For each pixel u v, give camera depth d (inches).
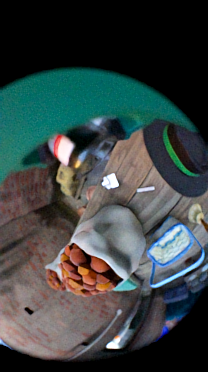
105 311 27.35
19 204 51.95
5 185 35.03
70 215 77.65
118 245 7.90
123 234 8.38
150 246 8.89
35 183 51.94
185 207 5.46
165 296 24.00
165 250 8.48
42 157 2.47
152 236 10.16
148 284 50.53
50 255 48.12
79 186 61.69
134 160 9.14
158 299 27.45
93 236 7.69
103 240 7.28
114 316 23.80
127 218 9.99
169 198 7.43
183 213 5.95
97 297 34.95
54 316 21.41
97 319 22.74
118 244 7.95
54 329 14.13
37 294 28.77
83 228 11.60
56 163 52.88
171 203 7.38
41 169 47.82
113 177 12.73
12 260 36.59
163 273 36.52
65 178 50.31
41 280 35.60
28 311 19.75
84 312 26.44
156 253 9.09
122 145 9.06
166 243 8.95
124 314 24.08
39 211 69.69
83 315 24.77
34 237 52.83
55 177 62.34
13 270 32.83
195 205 3.61
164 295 26.36
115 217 10.37
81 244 7.89
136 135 6.67
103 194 15.46
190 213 4.66
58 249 52.68
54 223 66.38
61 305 27.77
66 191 63.88
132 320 29.98
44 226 61.47
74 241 8.98
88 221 12.35
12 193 42.19
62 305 27.89
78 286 6.73
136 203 11.84
